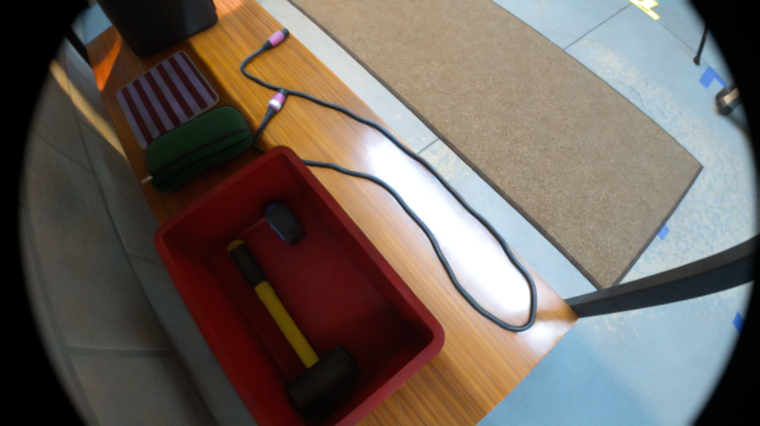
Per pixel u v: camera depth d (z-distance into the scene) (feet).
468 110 3.080
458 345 1.716
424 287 1.833
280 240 1.929
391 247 1.923
